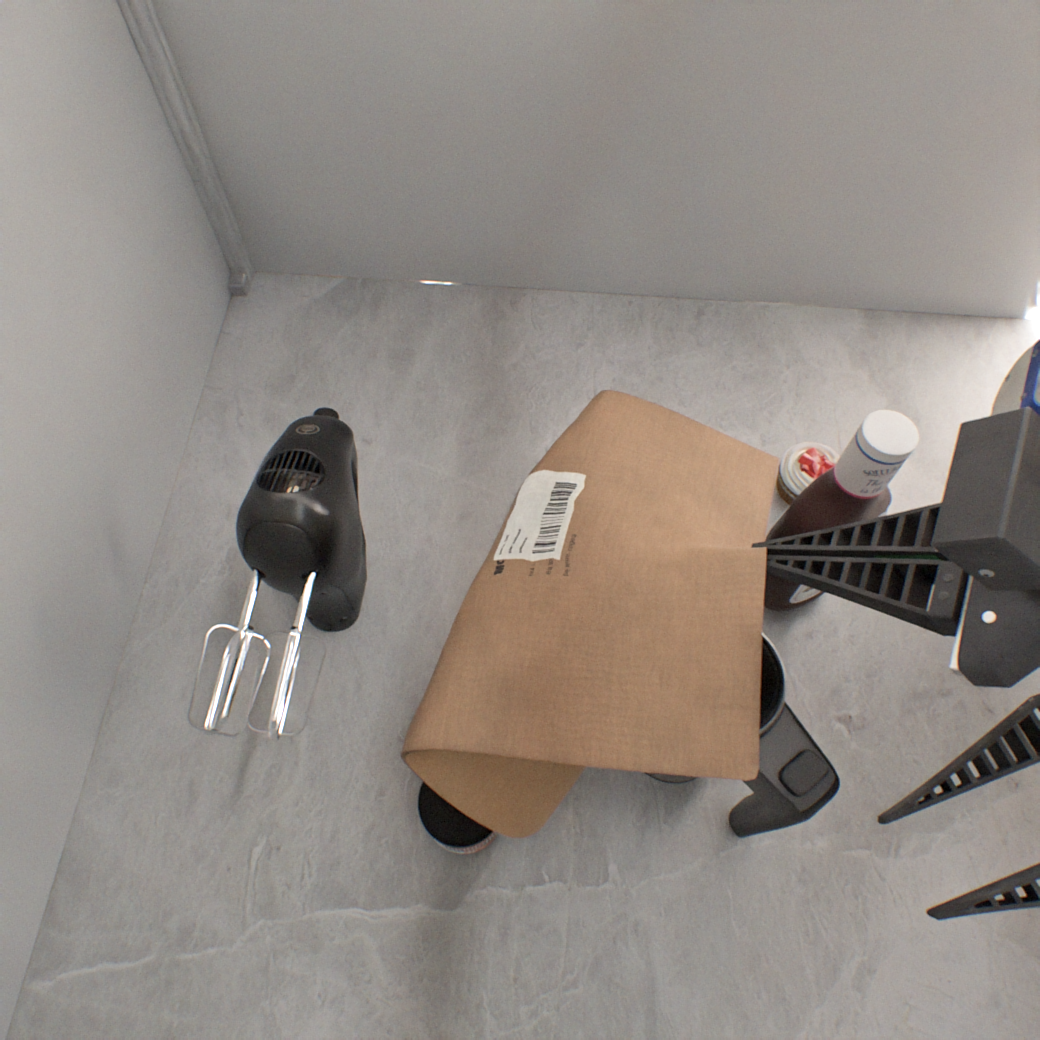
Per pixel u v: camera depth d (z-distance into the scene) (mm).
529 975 607
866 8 627
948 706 711
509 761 571
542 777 573
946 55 657
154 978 600
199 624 730
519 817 582
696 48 664
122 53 652
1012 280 872
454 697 519
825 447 782
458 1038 587
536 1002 599
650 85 696
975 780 466
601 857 646
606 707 490
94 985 597
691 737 473
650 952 616
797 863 648
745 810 599
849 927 627
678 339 898
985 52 652
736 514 570
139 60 679
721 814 664
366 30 667
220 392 850
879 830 661
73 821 650
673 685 482
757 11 634
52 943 609
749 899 635
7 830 567
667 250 863
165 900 625
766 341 900
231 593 745
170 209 752
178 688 702
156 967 604
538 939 618
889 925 628
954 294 896
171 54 694
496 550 562
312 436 608
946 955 620
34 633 584
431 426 836
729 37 654
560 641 510
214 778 668
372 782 669
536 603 526
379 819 656
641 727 481
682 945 619
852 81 681
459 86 707
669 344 895
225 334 887
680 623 491
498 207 825
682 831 657
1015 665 371
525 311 912
